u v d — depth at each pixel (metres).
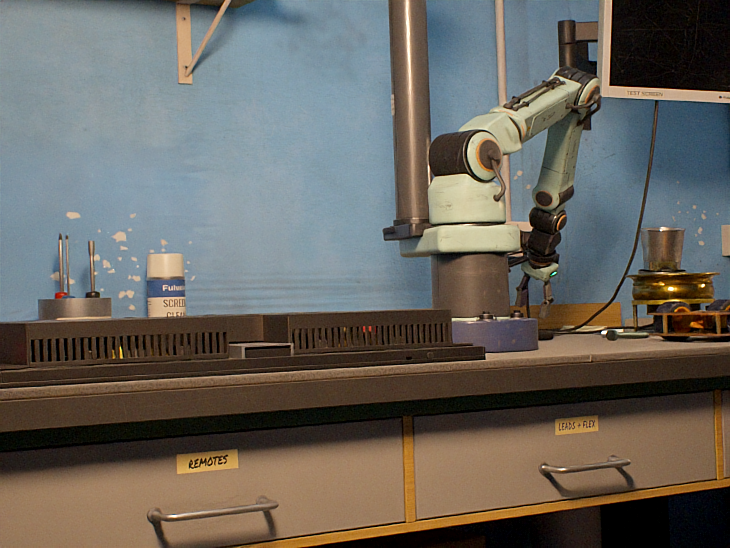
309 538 1.432
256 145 2.279
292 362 1.393
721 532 2.865
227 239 2.243
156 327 1.330
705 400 1.765
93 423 1.253
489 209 1.739
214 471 1.373
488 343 1.696
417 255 1.815
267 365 1.377
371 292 2.397
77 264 2.099
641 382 1.638
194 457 1.361
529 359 1.554
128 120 2.153
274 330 1.437
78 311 1.934
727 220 2.904
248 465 1.395
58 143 2.088
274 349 1.383
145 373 1.304
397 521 1.494
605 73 2.185
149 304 2.081
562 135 2.017
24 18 2.064
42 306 1.950
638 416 1.699
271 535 1.407
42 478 1.275
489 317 1.715
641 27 2.209
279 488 1.414
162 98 2.186
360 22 2.401
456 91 2.514
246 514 1.392
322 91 2.353
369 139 2.404
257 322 1.455
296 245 2.315
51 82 2.085
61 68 2.094
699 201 2.859
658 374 1.653
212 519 1.370
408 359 1.474
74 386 1.255
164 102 2.188
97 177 2.121
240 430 1.406
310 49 2.343
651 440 1.710
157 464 1.339
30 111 2.065
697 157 2.859
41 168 2.072
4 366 1.250
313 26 2.347
